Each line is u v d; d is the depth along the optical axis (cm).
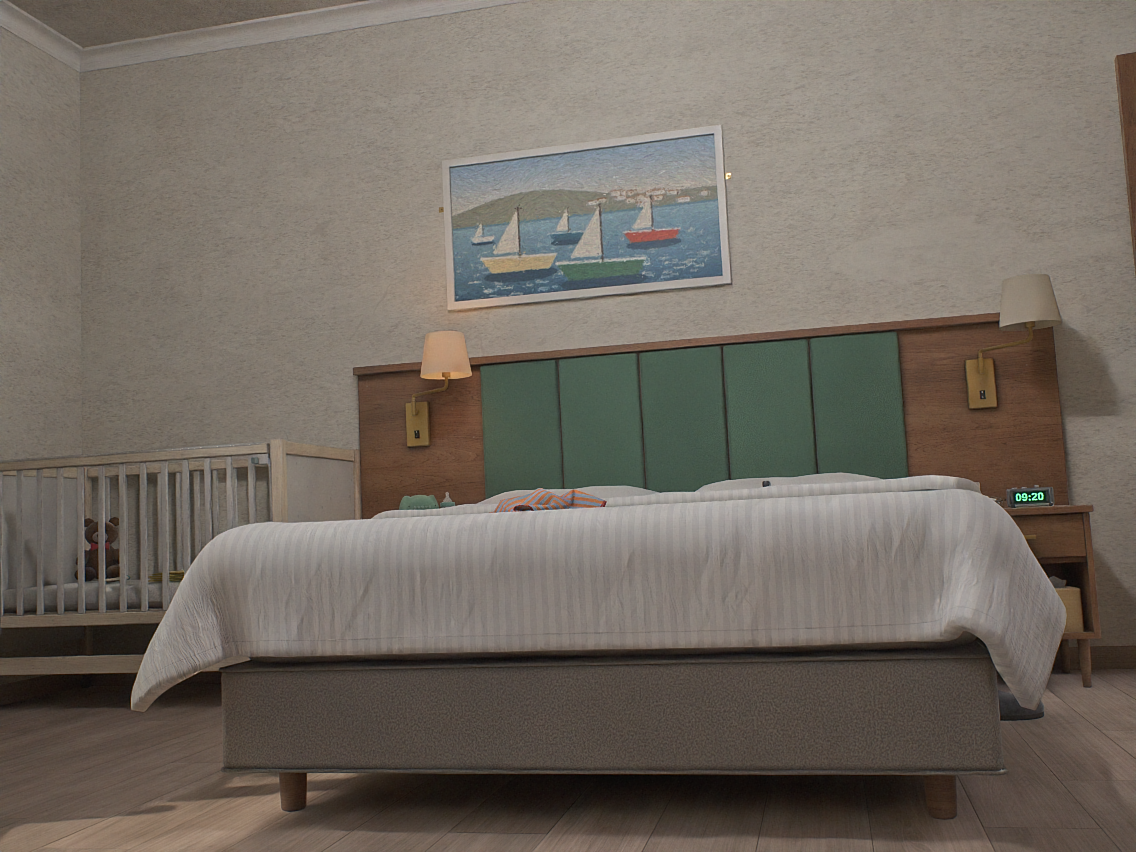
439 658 215.7
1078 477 370.7
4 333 420.6
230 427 445.1
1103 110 378.3
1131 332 370.6
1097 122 378.4
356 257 438.4
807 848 185.2
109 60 471.0
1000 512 189.9
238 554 220.0
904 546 190.6
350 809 226.5
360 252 438.1
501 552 207.0
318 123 447.0
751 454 390.0
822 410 385.6
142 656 376.5
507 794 232.8
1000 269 381.8
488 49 432.5
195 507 439.6
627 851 188.4
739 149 406.3
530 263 420.6
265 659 223.0
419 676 212.9
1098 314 373.4
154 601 377.7
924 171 390.4
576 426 405.5
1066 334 375.2
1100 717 284.1
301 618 214.9
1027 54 385.5
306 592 215.2
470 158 428.2
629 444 400.4
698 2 414.4
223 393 447.1
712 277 402.6
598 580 202.0
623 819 208.8
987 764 188.3
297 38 452.4
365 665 216.7
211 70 460.5
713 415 394.3
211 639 217.4
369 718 214.5
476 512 289.0
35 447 432.9
